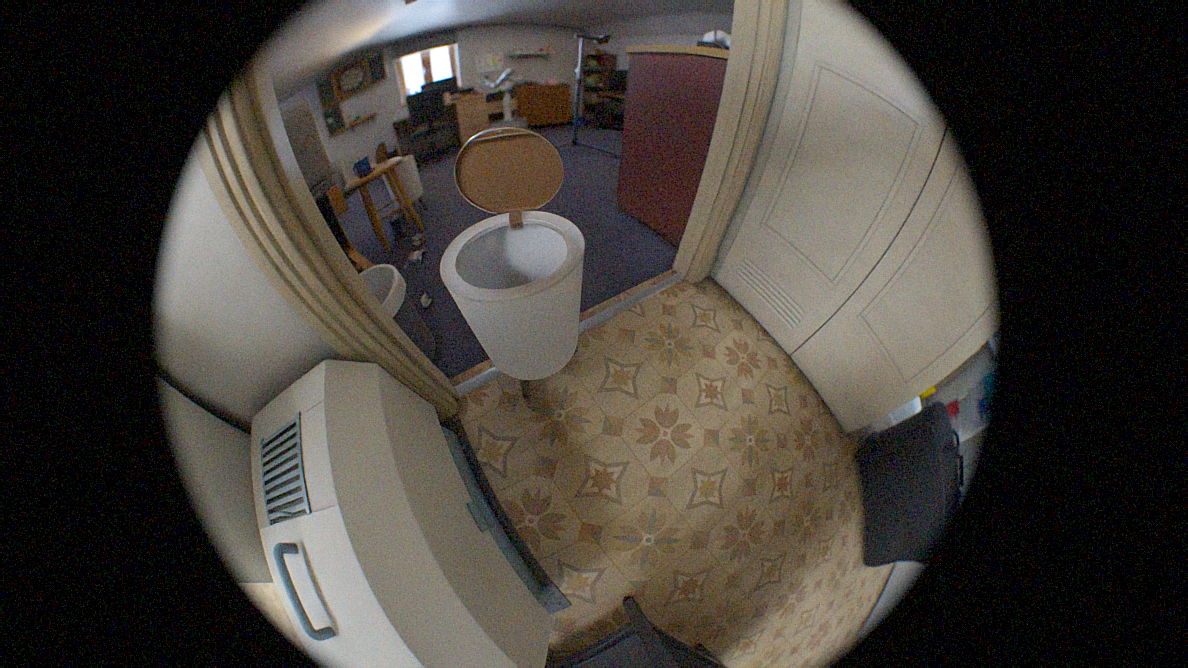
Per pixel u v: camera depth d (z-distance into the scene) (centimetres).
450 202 134.2
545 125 318.1
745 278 74.2
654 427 57.4
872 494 24.0
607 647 16.5
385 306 43.1
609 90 266.0
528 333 37.1
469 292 31.0
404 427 29.1
